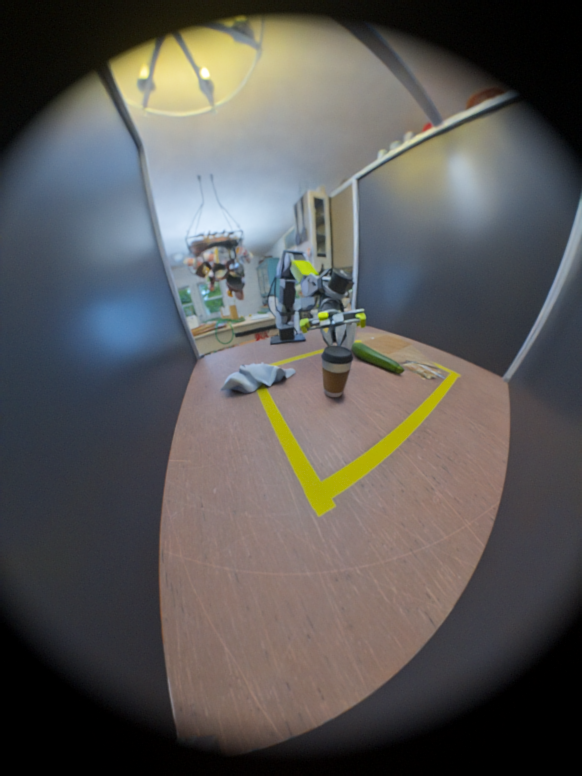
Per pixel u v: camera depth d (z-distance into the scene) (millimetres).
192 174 513
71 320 73
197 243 853
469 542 64
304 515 140
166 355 325
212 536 120
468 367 351
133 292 198
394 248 476
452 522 89
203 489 170
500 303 216
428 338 525
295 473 187
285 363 478
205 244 918
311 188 930
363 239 585
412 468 160
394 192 312
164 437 222
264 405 315
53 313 51
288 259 377
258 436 248
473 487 107
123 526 74
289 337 665
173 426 268
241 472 193
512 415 152
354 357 471
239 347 690
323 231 1164
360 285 763
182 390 376
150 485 141
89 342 99
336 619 51
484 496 91
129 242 166
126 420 143
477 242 195
